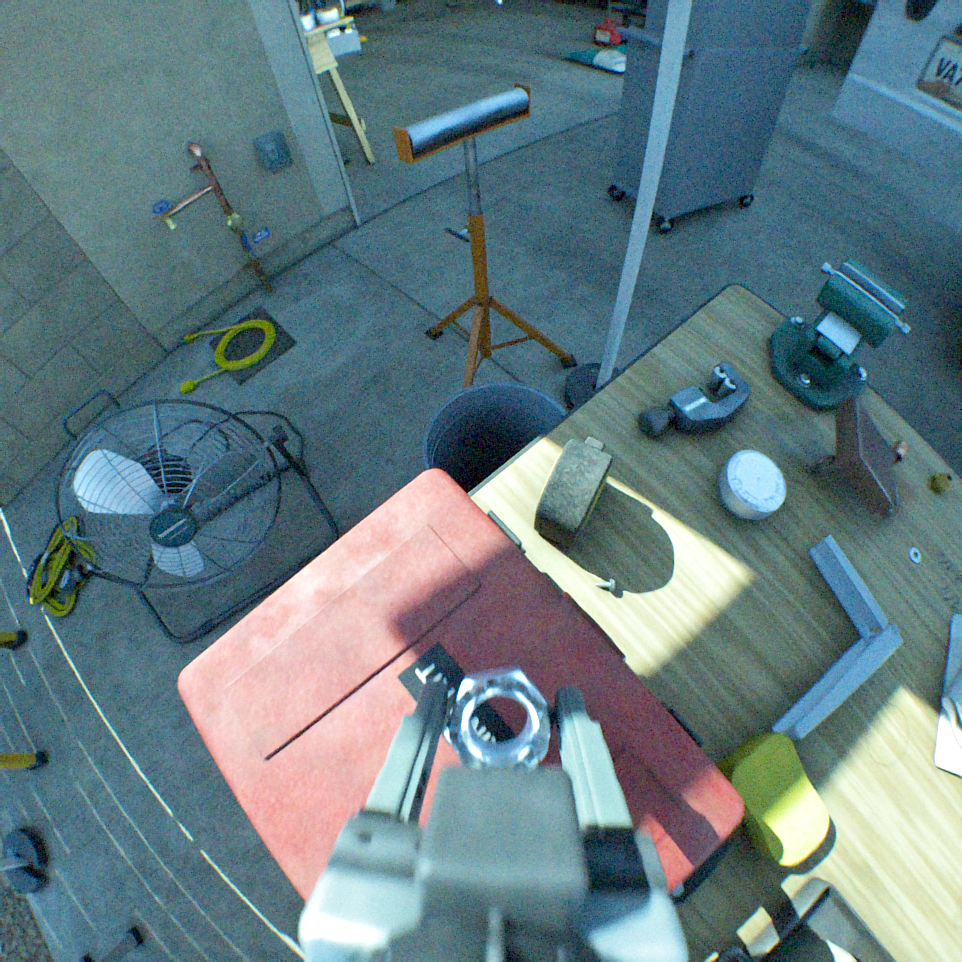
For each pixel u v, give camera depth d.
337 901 0.080
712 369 0.427
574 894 0.065
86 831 1.012
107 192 1.074
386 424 1.357
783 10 0.762
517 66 2.535
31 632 1.290
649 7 0.883
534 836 0.076
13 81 0.658
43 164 0.875
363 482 1.294
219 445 1.433
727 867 0.264
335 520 1.263
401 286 1.589
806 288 1.360
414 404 1.369
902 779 0.252
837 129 1.902
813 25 2.109
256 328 1.622
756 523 0.362
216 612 1.213
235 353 1.587
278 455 1.376
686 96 1.023
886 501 0.301
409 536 0.293
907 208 1.522
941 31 0.536
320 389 1.450
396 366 1.438
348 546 0.298
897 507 0.323
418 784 0.139
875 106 0.828
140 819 1.015
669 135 1.192
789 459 0.378
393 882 0.086
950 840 0.218
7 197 0.866
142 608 1.254
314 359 1.508
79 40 0.688
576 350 1.365
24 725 1.163
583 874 0.066
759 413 0.401
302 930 0.073
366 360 1.468
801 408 0.395
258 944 0.862
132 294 1.394
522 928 0.066
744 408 0.405
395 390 1.401
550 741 0.236
